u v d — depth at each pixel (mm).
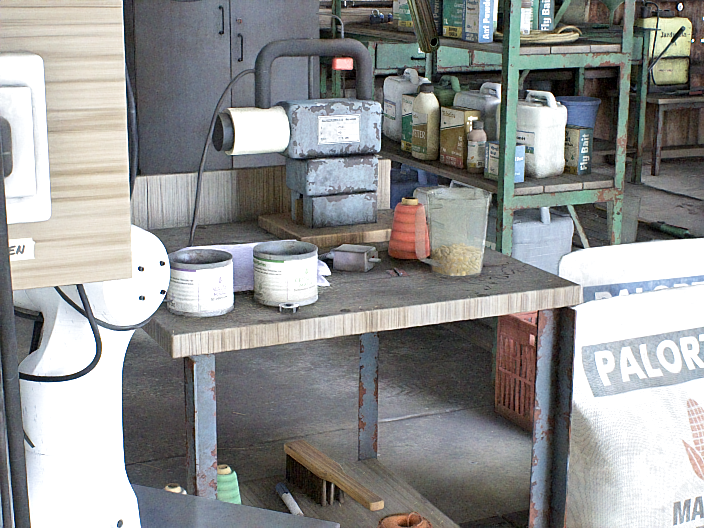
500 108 3562
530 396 3580
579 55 3595
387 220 2096
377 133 2046
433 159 4090
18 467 947
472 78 7253
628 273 2408
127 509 1348
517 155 3678
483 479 3089
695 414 2040
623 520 2016
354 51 2025
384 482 2284
